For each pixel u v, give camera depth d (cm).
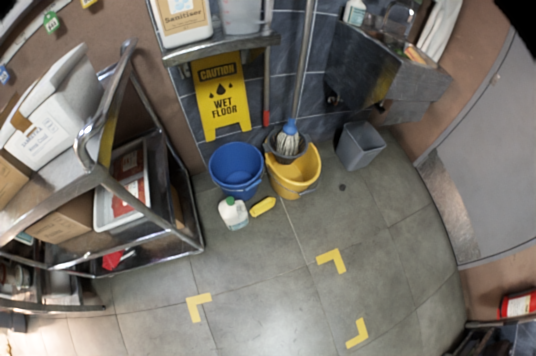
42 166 28.0
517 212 35.7
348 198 114.8
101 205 58.9
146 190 57.5
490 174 55.4
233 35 35.6
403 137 126.1
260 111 89.8
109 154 28.5
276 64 66.4
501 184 47.5
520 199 32.5
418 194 115.5
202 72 58.7
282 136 90.1
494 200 55.2
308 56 65.1
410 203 112.9
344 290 94.7
